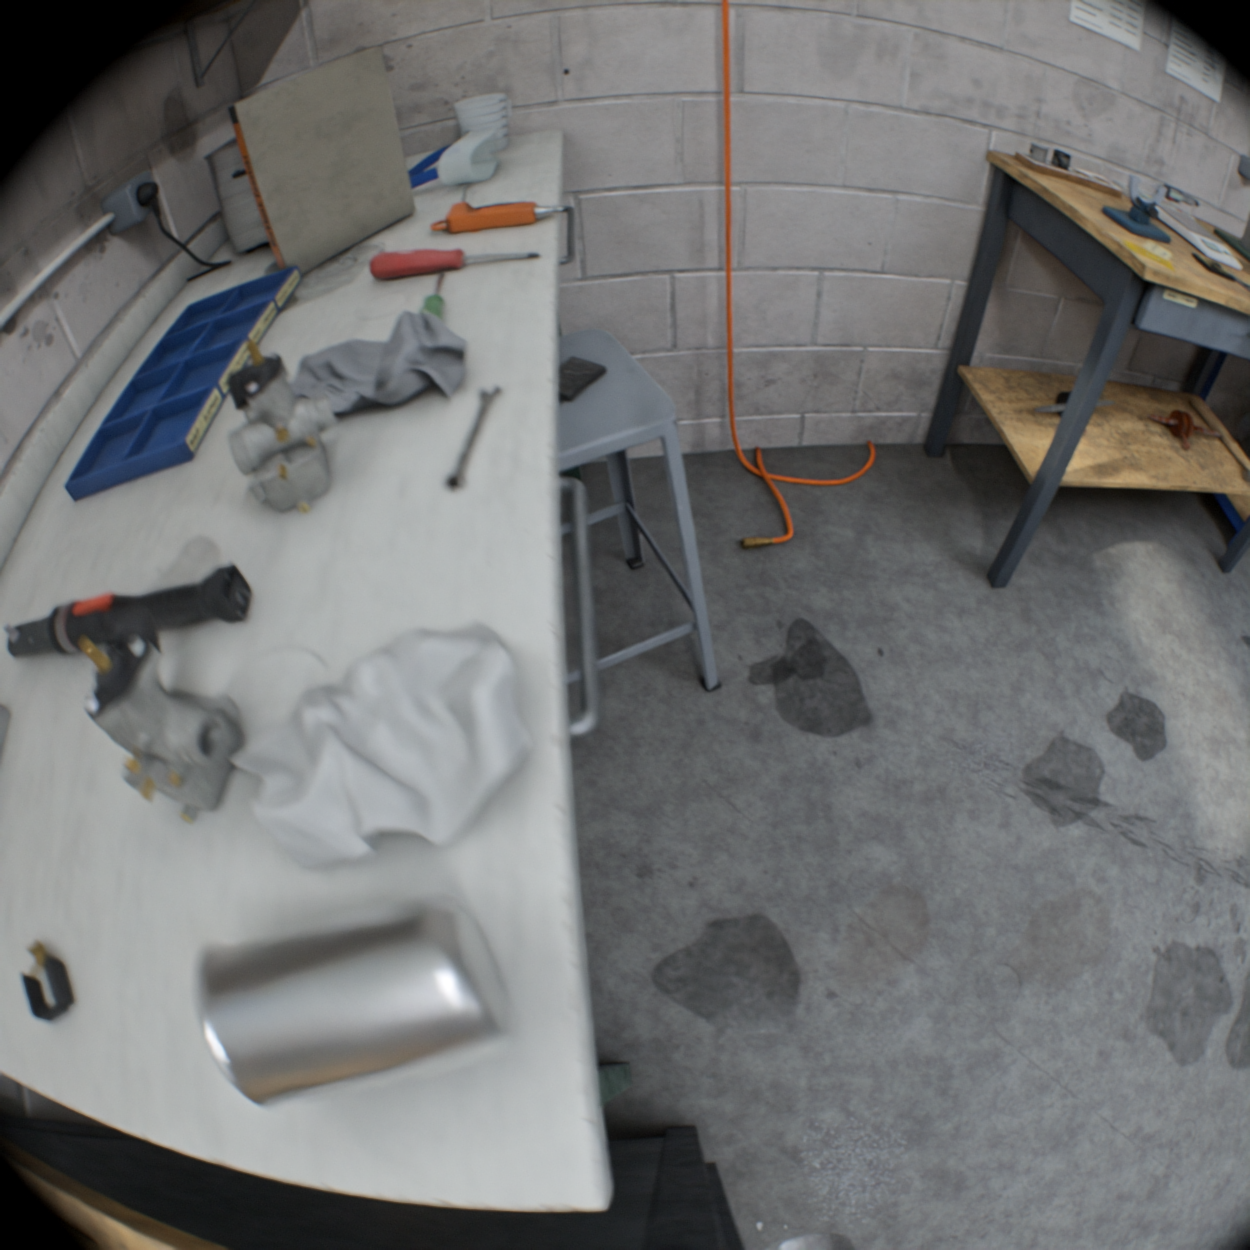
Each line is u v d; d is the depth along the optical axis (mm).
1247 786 1199
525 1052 253
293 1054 191
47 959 235
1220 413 1637
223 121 695
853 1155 900
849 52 842
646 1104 968
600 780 1281
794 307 1387
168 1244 160
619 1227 371
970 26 745
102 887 280
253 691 348
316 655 360
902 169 1077
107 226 503
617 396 864
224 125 703
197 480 453
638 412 844
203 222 744
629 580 1526
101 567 410
